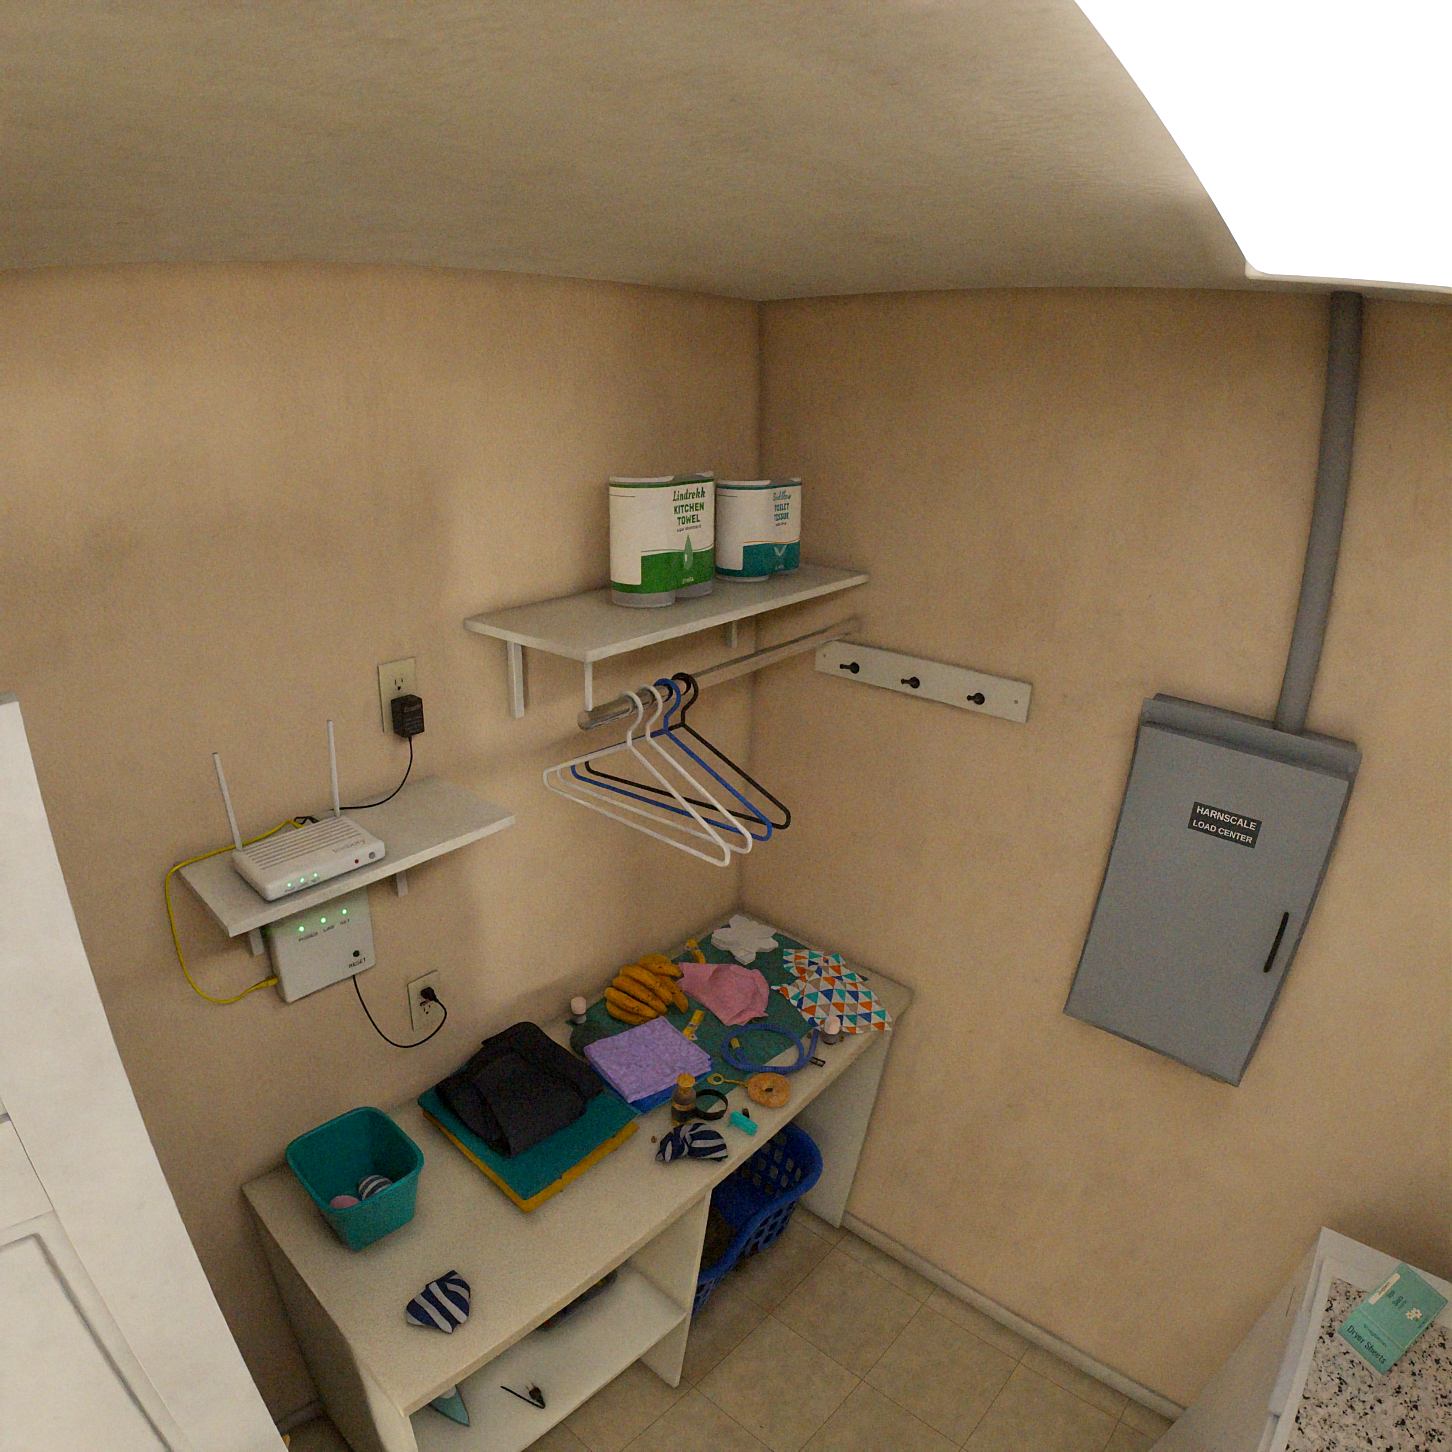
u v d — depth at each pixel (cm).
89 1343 72.6
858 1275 200.7
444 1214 137.6
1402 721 96.3
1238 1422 86.9
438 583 141.0
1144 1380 145.3
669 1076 162.5
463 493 139.7
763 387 180.9
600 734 174.6
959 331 142.5
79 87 43.2
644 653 177.2
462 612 145.5
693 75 49.8
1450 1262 90.1
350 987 149.4
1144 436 121.4
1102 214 74.7
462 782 154.5
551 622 140.5
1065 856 150.7
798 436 177.5
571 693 166.5
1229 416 109.0
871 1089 198.5
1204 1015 121.6
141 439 105.3
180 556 112.9
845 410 166.8
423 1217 137.0
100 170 60.2
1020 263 109.0
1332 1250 96.3
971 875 168.9
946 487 154.0
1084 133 51.8
